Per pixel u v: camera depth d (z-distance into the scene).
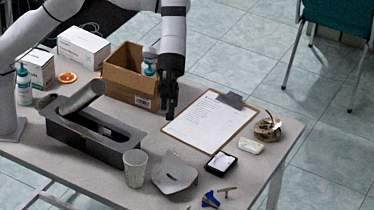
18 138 2.502
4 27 4.149
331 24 3.855
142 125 2.609
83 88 2.362
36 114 2.626
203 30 4.555
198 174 2.426
